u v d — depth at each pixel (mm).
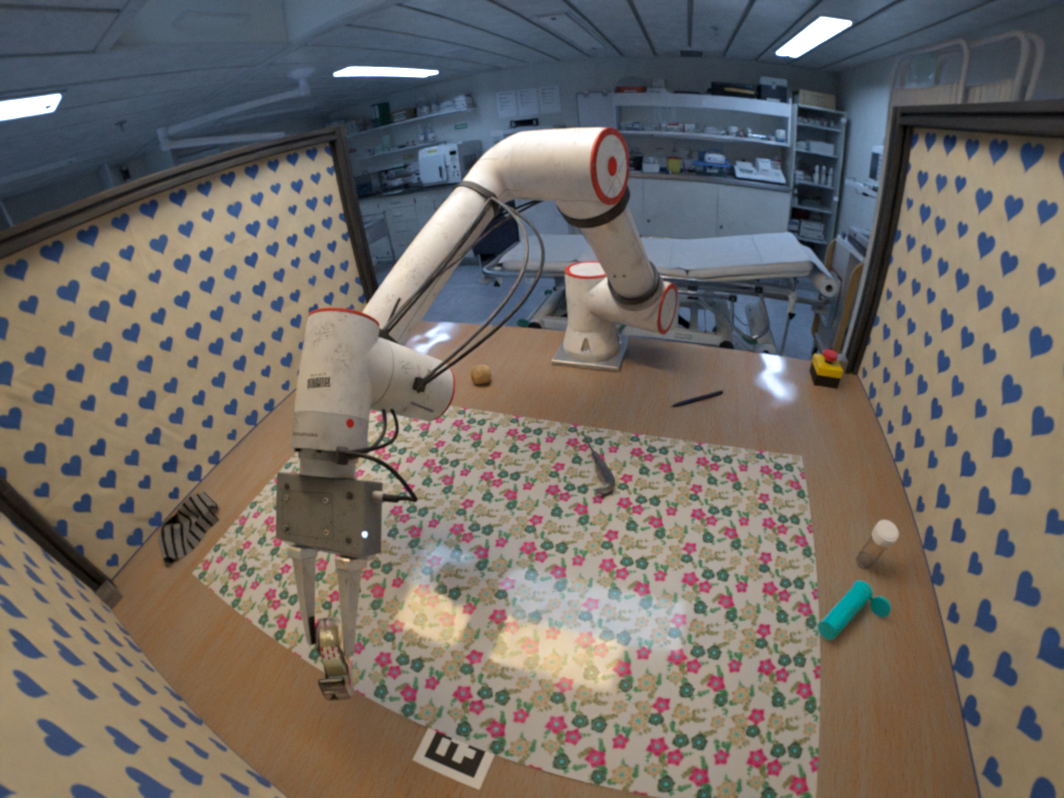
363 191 4366
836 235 3033
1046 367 277
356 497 352
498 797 336
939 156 468
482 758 377
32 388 403
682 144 3437
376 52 1951
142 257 581
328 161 1020
